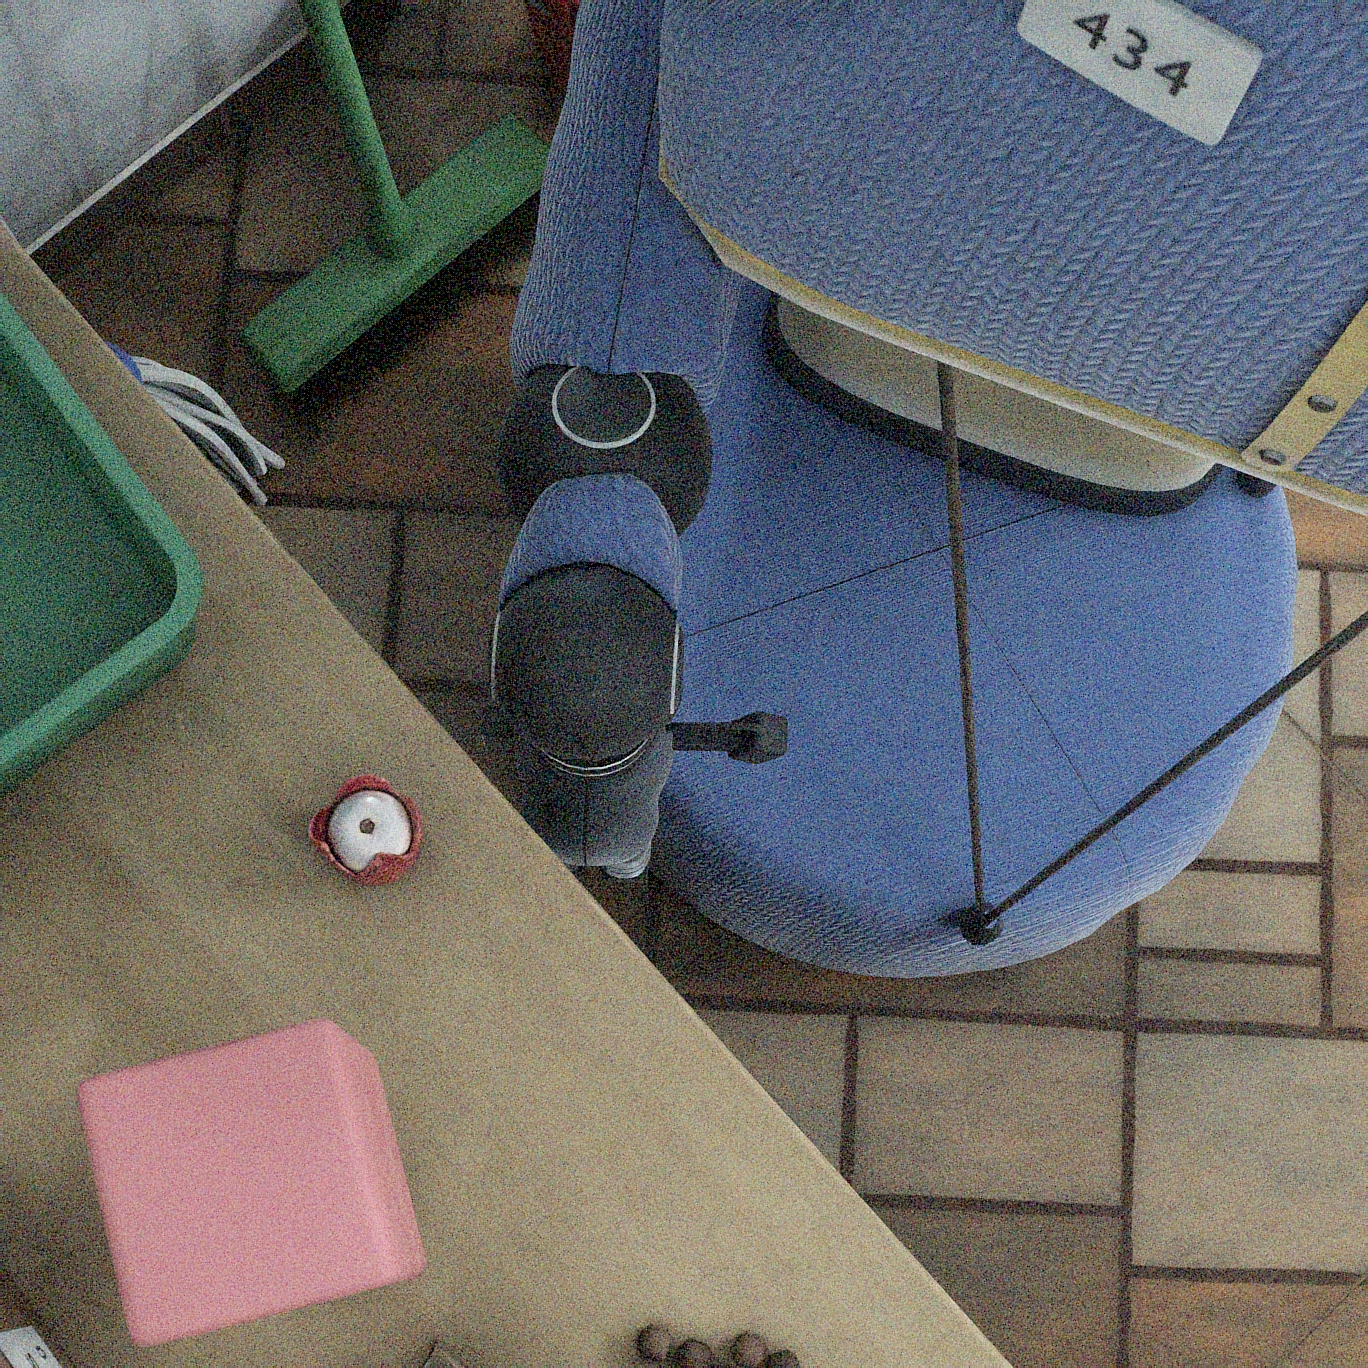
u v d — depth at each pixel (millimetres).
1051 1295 1678
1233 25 610
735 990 1714
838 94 726
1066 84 663
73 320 896
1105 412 828
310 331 1686
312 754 866
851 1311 833
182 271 1809
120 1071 662
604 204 958
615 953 856
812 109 739
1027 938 1592
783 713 1571
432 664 1753
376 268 1699
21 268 900
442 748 868
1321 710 1777
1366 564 1803
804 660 1580
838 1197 841
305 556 1766
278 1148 657
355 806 821
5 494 877
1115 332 762
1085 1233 1688
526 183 1721
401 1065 844
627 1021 851
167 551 802
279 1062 662
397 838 823
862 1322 832
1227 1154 1705
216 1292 647
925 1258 1680
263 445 1739
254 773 863
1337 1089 1718
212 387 1790
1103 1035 1719
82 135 1665
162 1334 645
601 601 891
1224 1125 1709
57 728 817
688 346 946
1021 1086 1708
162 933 850
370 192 1621
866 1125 1698
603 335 933
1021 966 1727
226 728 866
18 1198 828
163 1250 649
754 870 1565
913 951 1590
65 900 850
